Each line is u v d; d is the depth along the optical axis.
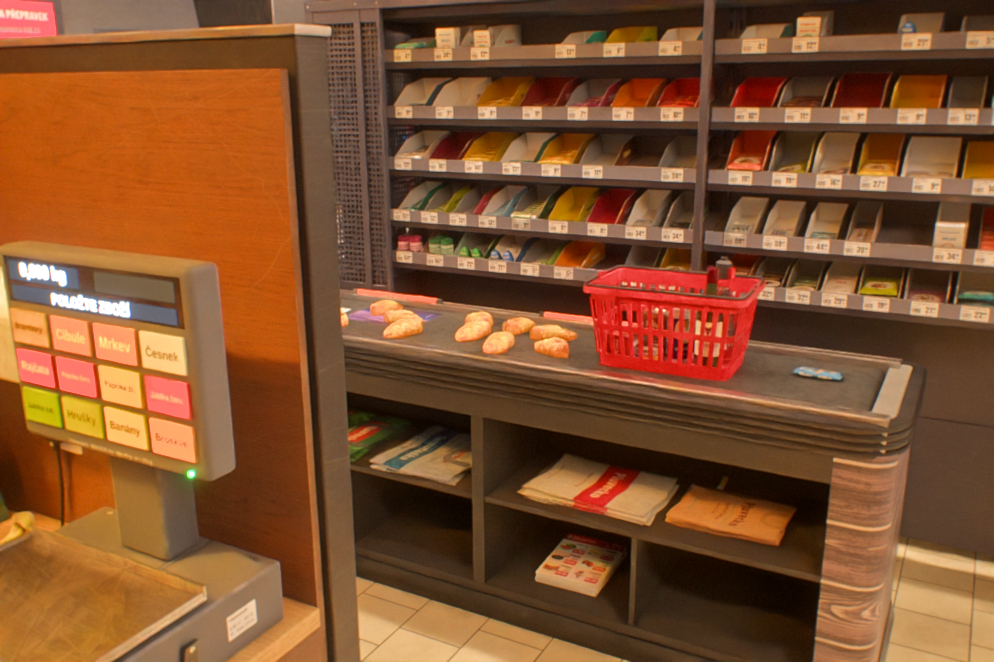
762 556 2.344
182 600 1.108
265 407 1.229
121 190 1.264
